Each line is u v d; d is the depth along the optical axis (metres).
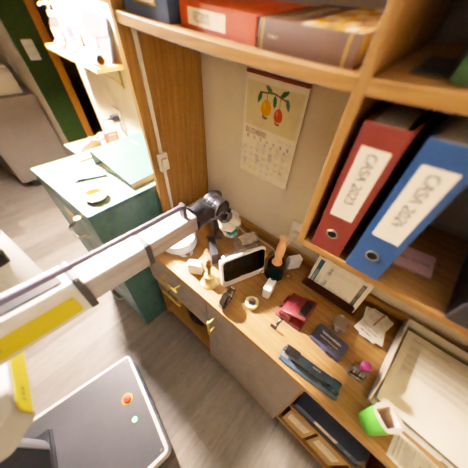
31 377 1.518
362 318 0.970
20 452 0.949
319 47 0.433
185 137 1.058
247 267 1.036
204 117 1.083
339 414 0.778
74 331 1.692
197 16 0.573
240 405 1.439
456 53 0.475
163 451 1.115
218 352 1.377
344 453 1.008
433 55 0.471
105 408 1.209
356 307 0.974
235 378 1.437
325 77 0.431
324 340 0.905
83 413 1.198
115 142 1.214
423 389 0.819
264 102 0.845
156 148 0.979
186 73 0.918
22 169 2.545
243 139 0.991
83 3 1.219
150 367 1.553
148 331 1.699
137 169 1.134
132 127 1.543
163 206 1.171
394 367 0.855
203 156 1.200
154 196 1.153
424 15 0.425
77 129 2.545
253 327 0.943
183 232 0.728
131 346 1.633
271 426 1.385
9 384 0.567
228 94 0.936
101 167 1.190
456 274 0.609
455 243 0.678
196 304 1.152
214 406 1.431
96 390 1.255
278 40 0.472
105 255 0.616
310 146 0.830
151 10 0.629
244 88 0.879
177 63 0.876
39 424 1.176
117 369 1.315
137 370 1.361
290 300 0.972
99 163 1.212
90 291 0.576
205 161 1.229
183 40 0.584
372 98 0.456
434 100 0.363
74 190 1.068
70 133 2.520
